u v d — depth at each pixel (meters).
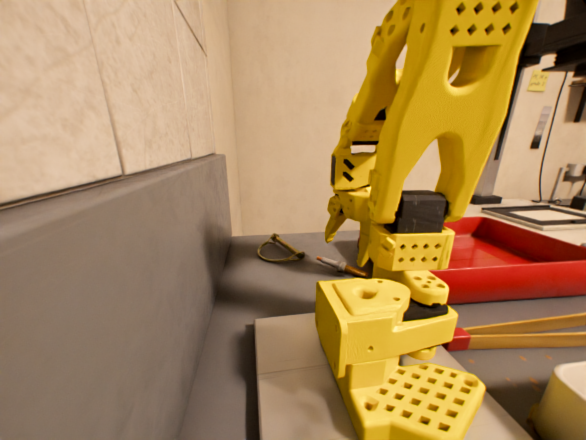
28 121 0.082
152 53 0.185
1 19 0.075
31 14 0.086
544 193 1.191
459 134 0.145
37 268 0.065
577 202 1.000
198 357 0.211
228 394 0.186
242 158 1.006
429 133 0.144
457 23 0.118
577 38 0.671
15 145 0.078
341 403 0.165
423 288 0.160
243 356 0.219
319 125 0.996
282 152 1.014
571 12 0.680
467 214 0.903
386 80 0.182
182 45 0.265
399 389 0.155
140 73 0.164
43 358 0.065
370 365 0.151
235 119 0.959
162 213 0.149
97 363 0.086
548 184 1.178
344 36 0.909
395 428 0.138
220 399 0.182
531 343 0.221
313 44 0.907
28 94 0.083
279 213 1.092
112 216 0.098
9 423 0.056
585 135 1.120
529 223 0.762
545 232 0.717
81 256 0.080
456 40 0.122
